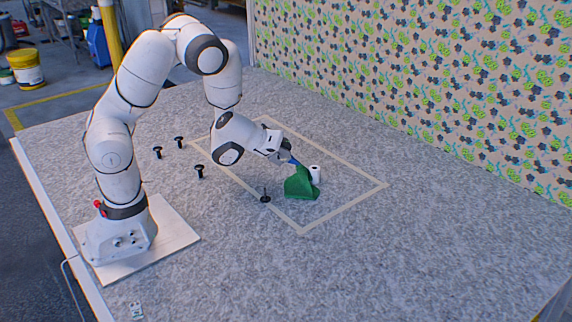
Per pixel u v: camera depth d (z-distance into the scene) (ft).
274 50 7.701
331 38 6.455
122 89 3.384
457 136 5.307
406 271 3.827
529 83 4.391
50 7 20.021
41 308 7.221
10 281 7.736
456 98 5.133
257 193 4.846
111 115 3.621
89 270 3.897
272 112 6.582
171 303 3.573
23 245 8.536
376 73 5.995
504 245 4.075
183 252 4.077
